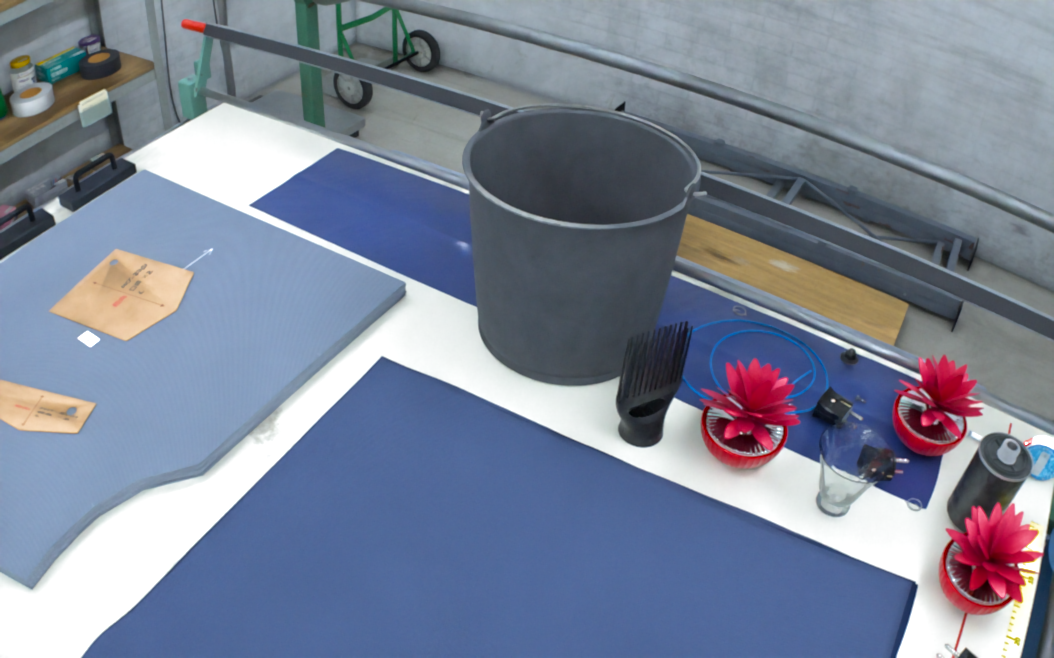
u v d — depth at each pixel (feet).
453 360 3.865
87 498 3.060
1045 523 3.241
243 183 4.911
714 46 10.264
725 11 9.907
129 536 3.033
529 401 3.698
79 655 2.622
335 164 5.088
